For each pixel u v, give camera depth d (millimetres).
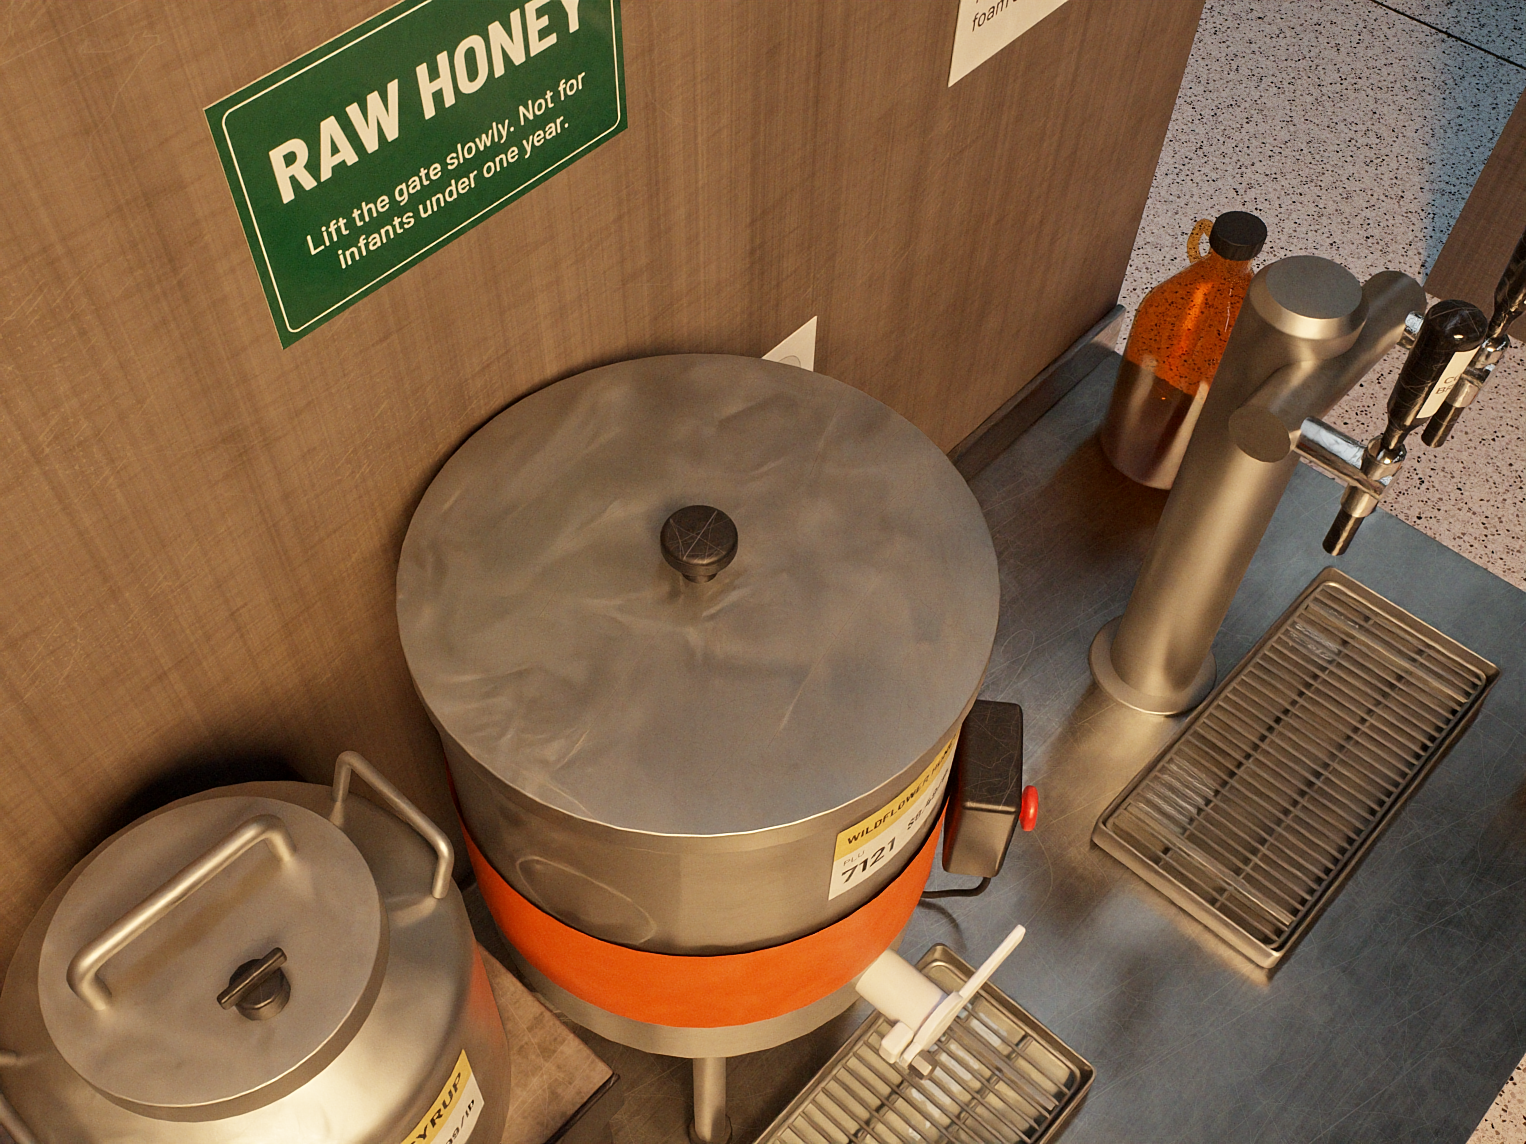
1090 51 1177
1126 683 1358
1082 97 1213
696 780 713
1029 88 1136
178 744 829
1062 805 1298
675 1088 1158
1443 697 1341
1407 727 1323
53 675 729
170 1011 627
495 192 760
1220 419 1090
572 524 798
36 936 679
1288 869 1247
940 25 990
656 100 817
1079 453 1522
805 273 1043
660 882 751
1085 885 1256
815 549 790
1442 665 1378
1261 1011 1198
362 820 711
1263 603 1420
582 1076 819
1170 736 1338
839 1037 1181
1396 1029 1192
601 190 825
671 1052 949
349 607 873
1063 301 1442
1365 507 997
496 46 704
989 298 1306
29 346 613
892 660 752
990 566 786
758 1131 1140
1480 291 2868
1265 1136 1144
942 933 1231
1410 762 1321
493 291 806
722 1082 1044
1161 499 1489
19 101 551
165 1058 616
